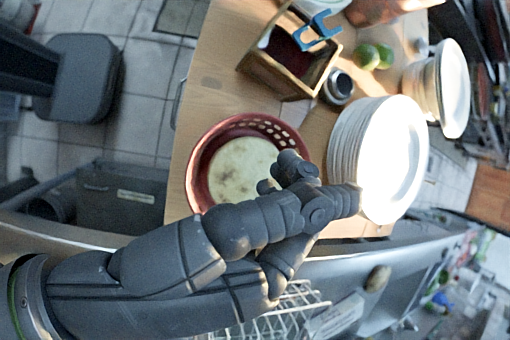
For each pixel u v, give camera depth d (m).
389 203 0.359
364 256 0.519
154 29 0.893
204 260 0.053
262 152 0.297
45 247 0.240
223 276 0.058
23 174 0.774
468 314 0.882
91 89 0.683
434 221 1.377
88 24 0.733
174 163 0.299
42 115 0.608
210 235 0.056
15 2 0.291
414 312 0.972
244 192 0.303
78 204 0.702
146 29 0.878
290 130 0.285
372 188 0.335
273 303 0.062
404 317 0.898
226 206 0.062
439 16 0.721
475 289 1.241
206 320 0.052
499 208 2.376
